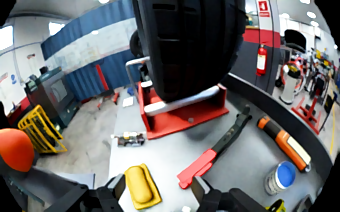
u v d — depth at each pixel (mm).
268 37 903
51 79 1695
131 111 554
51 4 1184
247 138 290
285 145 183
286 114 237
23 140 122
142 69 590
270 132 252
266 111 341
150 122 440
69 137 1732
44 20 1427
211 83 258
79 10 2966
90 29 2072
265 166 191
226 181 205
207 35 137
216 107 439
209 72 204
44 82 1444
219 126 366
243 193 55
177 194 209
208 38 141
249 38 1312
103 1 3287
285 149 181
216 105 450
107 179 1007
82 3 2523
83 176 391
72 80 2559
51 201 129
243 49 1553
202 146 316
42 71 1669
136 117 504
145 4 108
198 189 86
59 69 2033
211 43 148
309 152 106
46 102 1584
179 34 130
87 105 2865
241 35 155
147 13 116
